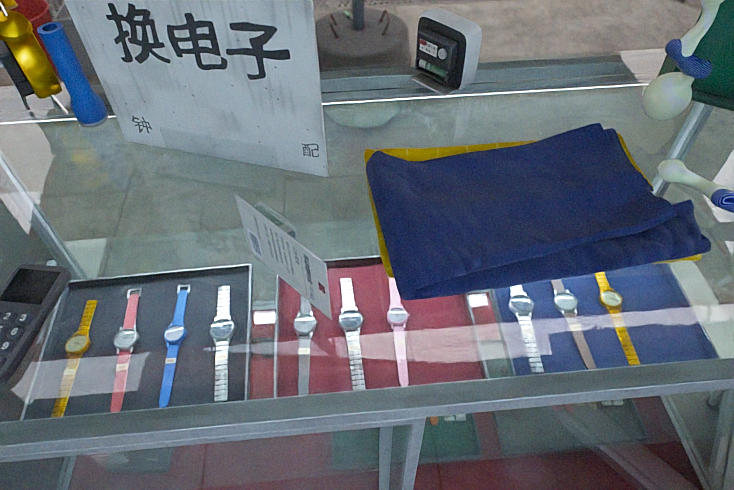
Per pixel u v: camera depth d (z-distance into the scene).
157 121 0.635
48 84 0.682
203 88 0.577
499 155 0.629
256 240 0.530
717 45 0.685
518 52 2.660
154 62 0.568
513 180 0.602
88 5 0.536
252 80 0.552
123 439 0.451
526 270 0.517
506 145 0.654
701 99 0.726
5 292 0.518
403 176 0.586
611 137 0.647
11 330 0.487
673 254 0.521
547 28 2.813
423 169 0.615
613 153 0.631
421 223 0.527
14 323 0.495
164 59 0.562
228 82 0.562
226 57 0.539
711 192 0.582
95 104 0.691
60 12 2.386
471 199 0.568
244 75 0.550
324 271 0.453
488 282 0.511
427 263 0.505
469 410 0.471
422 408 0.459
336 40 2.348
